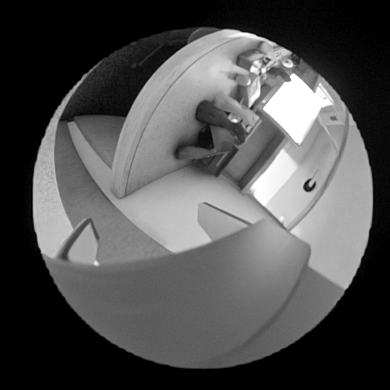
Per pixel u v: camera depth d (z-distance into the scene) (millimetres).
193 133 242
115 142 207
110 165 159
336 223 539
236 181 806
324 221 781
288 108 300
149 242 117
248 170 769
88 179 102
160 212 181
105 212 100
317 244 737
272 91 279
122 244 91
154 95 66
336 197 653
